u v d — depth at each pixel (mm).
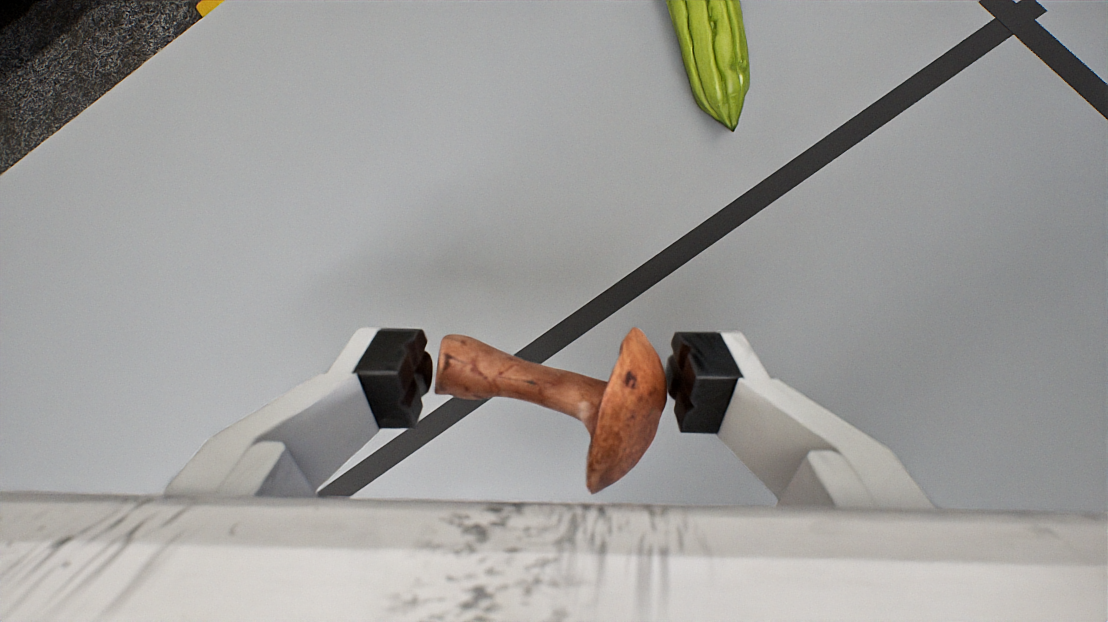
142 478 252
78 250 276
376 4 271
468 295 241
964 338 208
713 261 227
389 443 236
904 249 216
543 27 255
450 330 240
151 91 284
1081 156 212
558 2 256
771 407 72
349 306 249
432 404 236
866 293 216
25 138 1242
